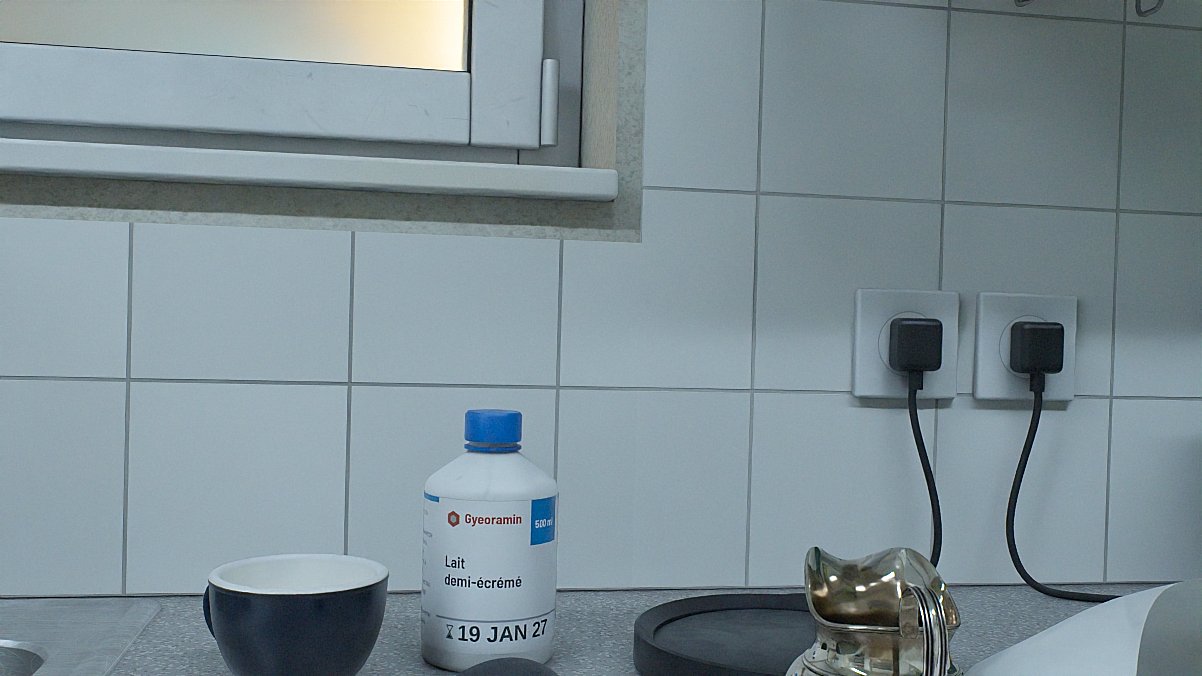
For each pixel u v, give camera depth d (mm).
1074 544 933
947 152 907
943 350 900
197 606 789
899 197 901
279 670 581
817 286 891
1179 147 941
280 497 825
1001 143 914
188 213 818
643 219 866
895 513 906
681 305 872
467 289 844
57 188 802
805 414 891
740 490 884
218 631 591
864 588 479
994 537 921
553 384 857
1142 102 935
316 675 587
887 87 897
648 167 866
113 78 948
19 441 794
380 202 840
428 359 841
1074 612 841
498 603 651
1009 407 920
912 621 422
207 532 817
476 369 847
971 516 917
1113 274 933
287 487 826
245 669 586
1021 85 916
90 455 802
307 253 824
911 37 899
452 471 669
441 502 658
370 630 604
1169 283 942
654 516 872
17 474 794
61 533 800
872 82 895
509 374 851
